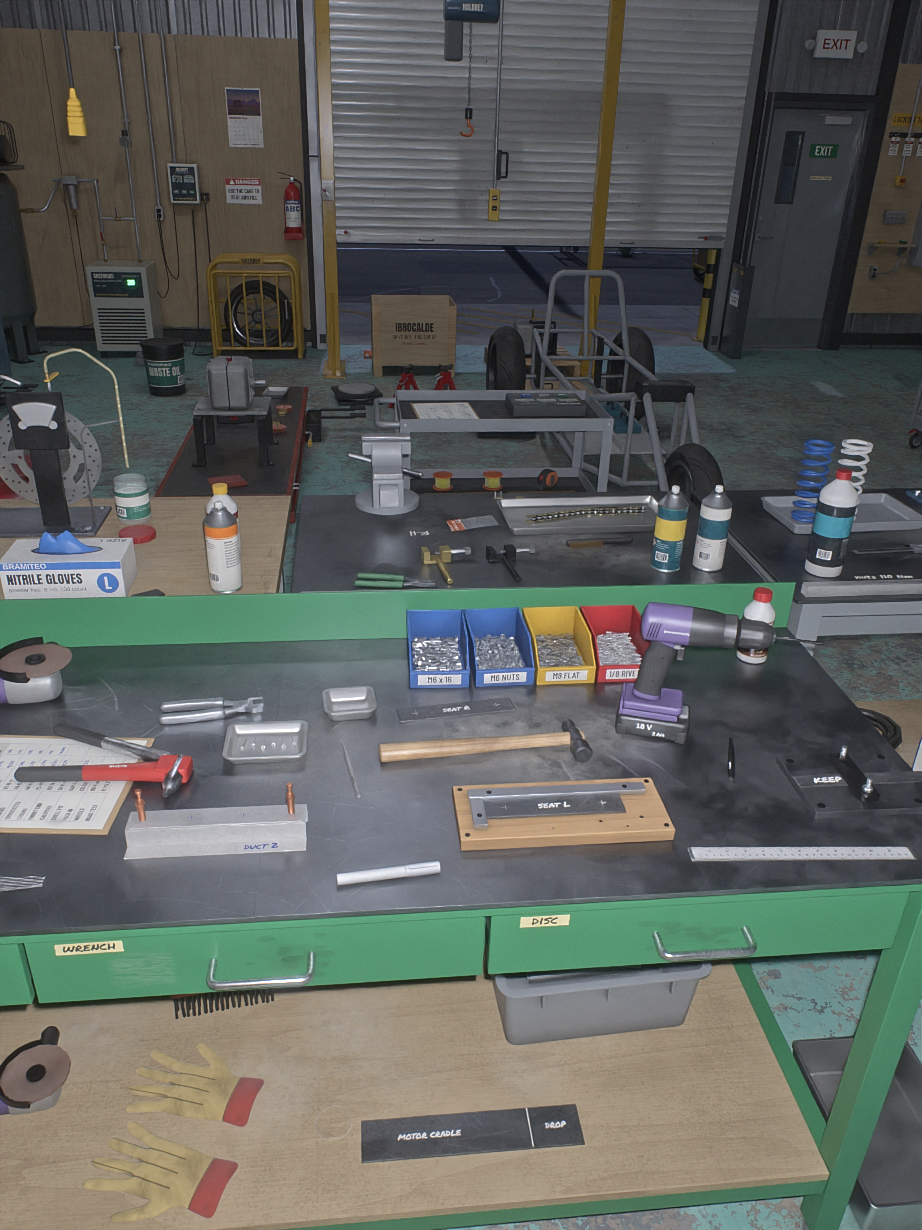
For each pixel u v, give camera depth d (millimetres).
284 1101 1705
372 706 1562
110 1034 1821
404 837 1304
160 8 7262
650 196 8257
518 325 7723
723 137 8083
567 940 1300
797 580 2103
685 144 8087
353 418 6025
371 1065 1775
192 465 4872
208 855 1262
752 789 1420
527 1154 1627
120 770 1386
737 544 2408
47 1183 1563
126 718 1549
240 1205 1538
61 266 8062
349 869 1245
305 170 7912
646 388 4204
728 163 8198
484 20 6766
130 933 1203
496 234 8270
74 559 1904
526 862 1265
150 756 1426
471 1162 1612
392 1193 1562
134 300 7796
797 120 8202
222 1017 1863
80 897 1188
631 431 4382
